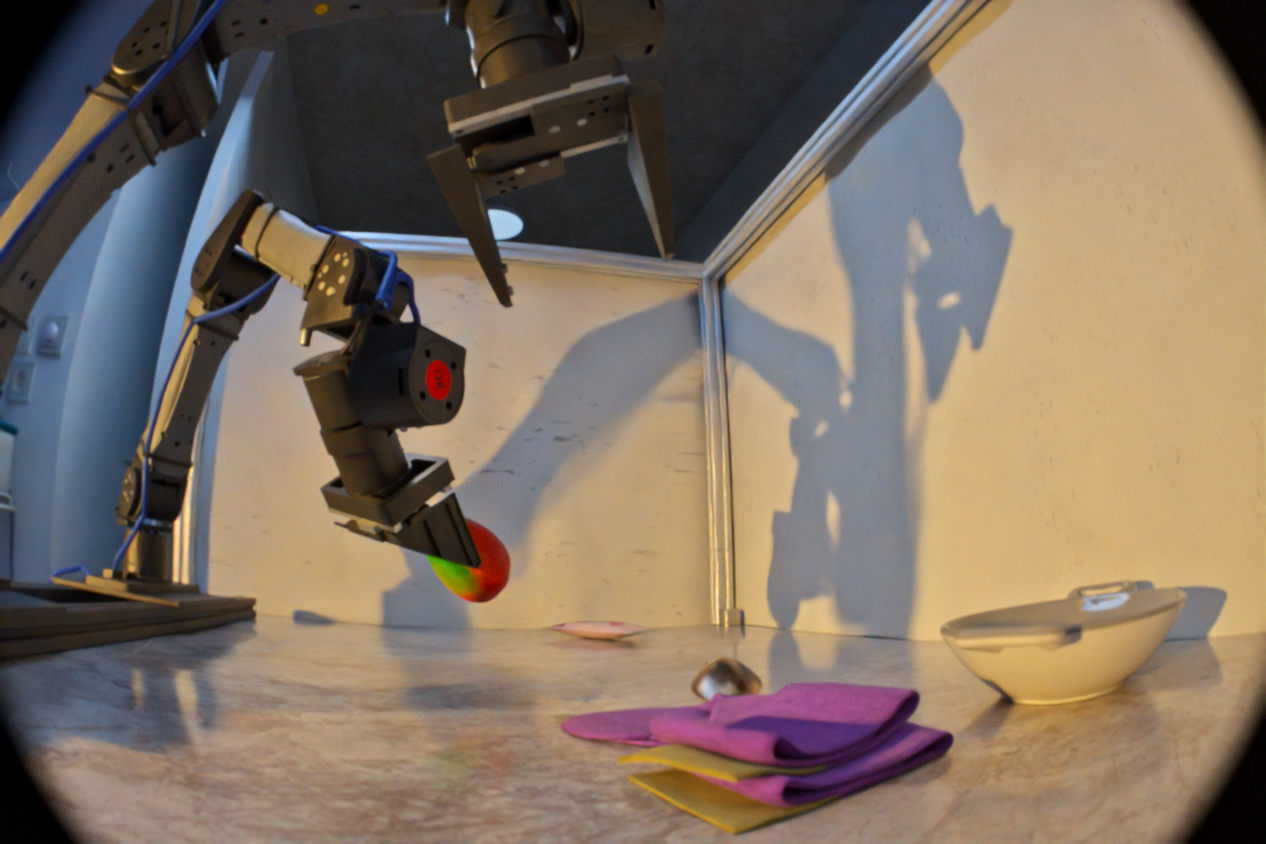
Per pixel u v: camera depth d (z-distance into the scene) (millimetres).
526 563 983
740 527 1037
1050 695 241
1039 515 449
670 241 356
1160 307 330
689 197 3070
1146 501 344
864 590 698
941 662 435
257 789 166
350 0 324
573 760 256
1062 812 125
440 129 2449
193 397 556
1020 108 453
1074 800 130
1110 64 334
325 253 453
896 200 656
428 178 2803
